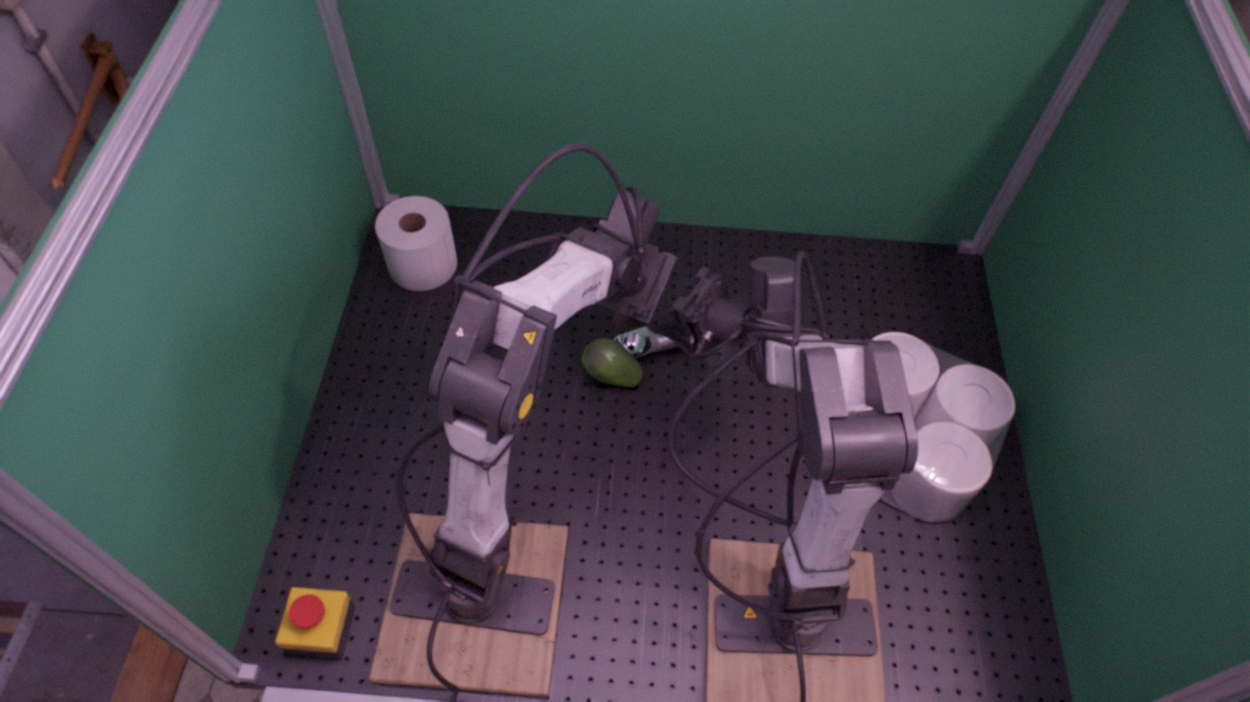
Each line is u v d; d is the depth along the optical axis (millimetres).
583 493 1220
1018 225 1352
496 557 1009
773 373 1007
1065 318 1180
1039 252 1273
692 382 1327
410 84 1302
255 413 1090
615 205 1065
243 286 1029
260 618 1111
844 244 1490
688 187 1432
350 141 1351
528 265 1443
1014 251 1359
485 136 1374
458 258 1447
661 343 1337
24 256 1245
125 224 789
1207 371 883
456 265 1437
